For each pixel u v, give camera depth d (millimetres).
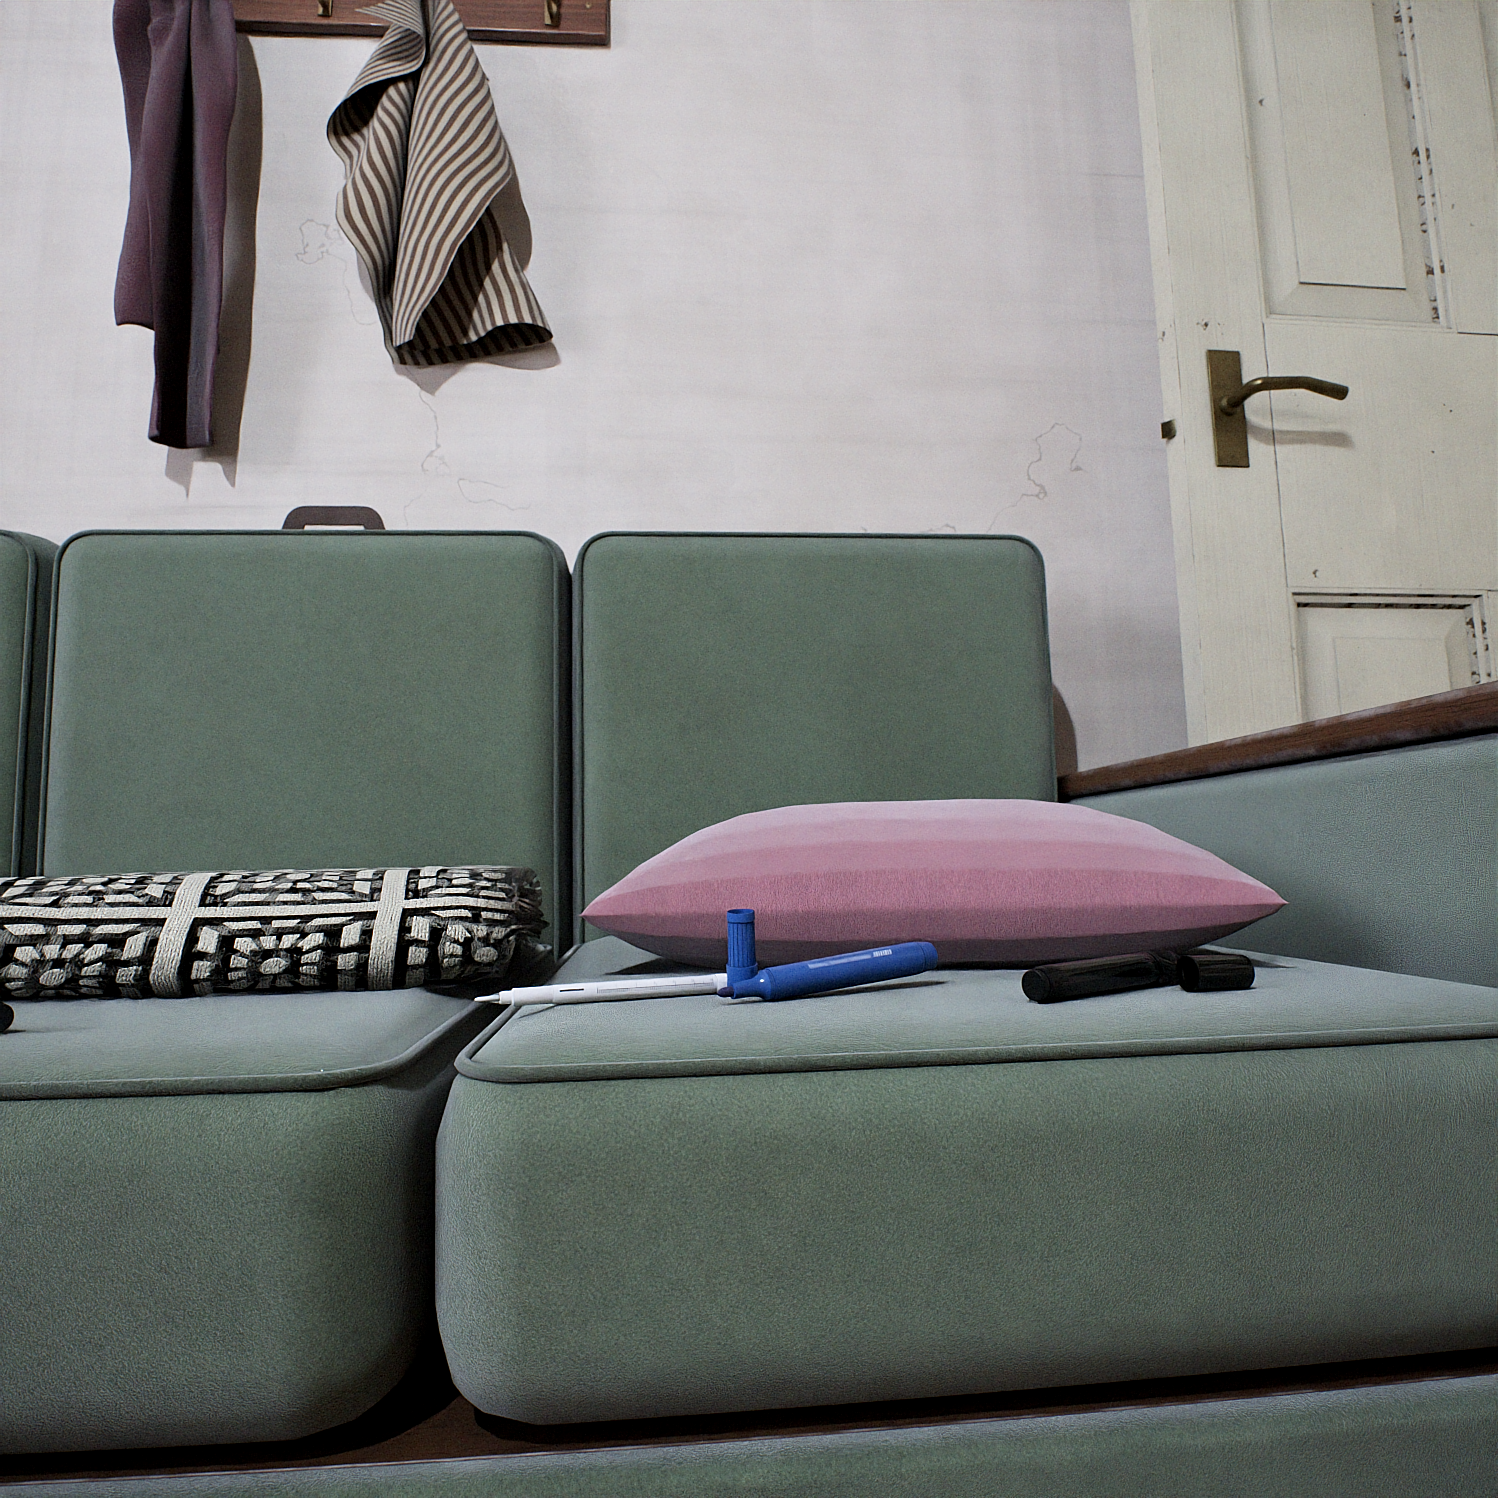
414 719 977
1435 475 1148
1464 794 522
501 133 1284
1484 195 1200
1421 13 1221
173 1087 358
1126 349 1330
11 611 959
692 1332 357
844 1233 365
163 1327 341
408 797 968
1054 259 1335
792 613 1023
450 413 1237
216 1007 484
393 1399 400
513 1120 366
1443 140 1203
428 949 557
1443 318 1180
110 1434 343
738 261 1293
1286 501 1123
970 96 1351
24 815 951
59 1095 355
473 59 1190
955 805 628
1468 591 1137
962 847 574
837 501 1269
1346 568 1122
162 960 514
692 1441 367
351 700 973
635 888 575
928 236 1322
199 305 1193
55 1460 358
